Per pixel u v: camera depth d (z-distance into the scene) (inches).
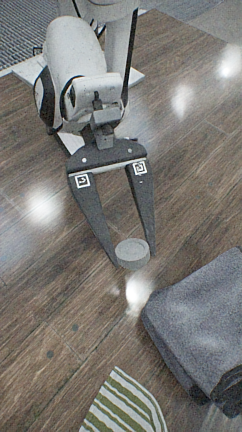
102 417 16.18
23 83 33.11
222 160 28.48
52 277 20.52
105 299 19.93
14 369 17.18
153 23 44.11
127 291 20.36
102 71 15.81
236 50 41.23
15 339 18.10
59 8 26.95
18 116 29.86
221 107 33.37
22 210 23.48
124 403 16.60
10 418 15.96
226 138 30.38
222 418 16.70
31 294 19.75
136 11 16.30
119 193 25.23
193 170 27.44
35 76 33.00
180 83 35.50
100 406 16.44
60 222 23.11
